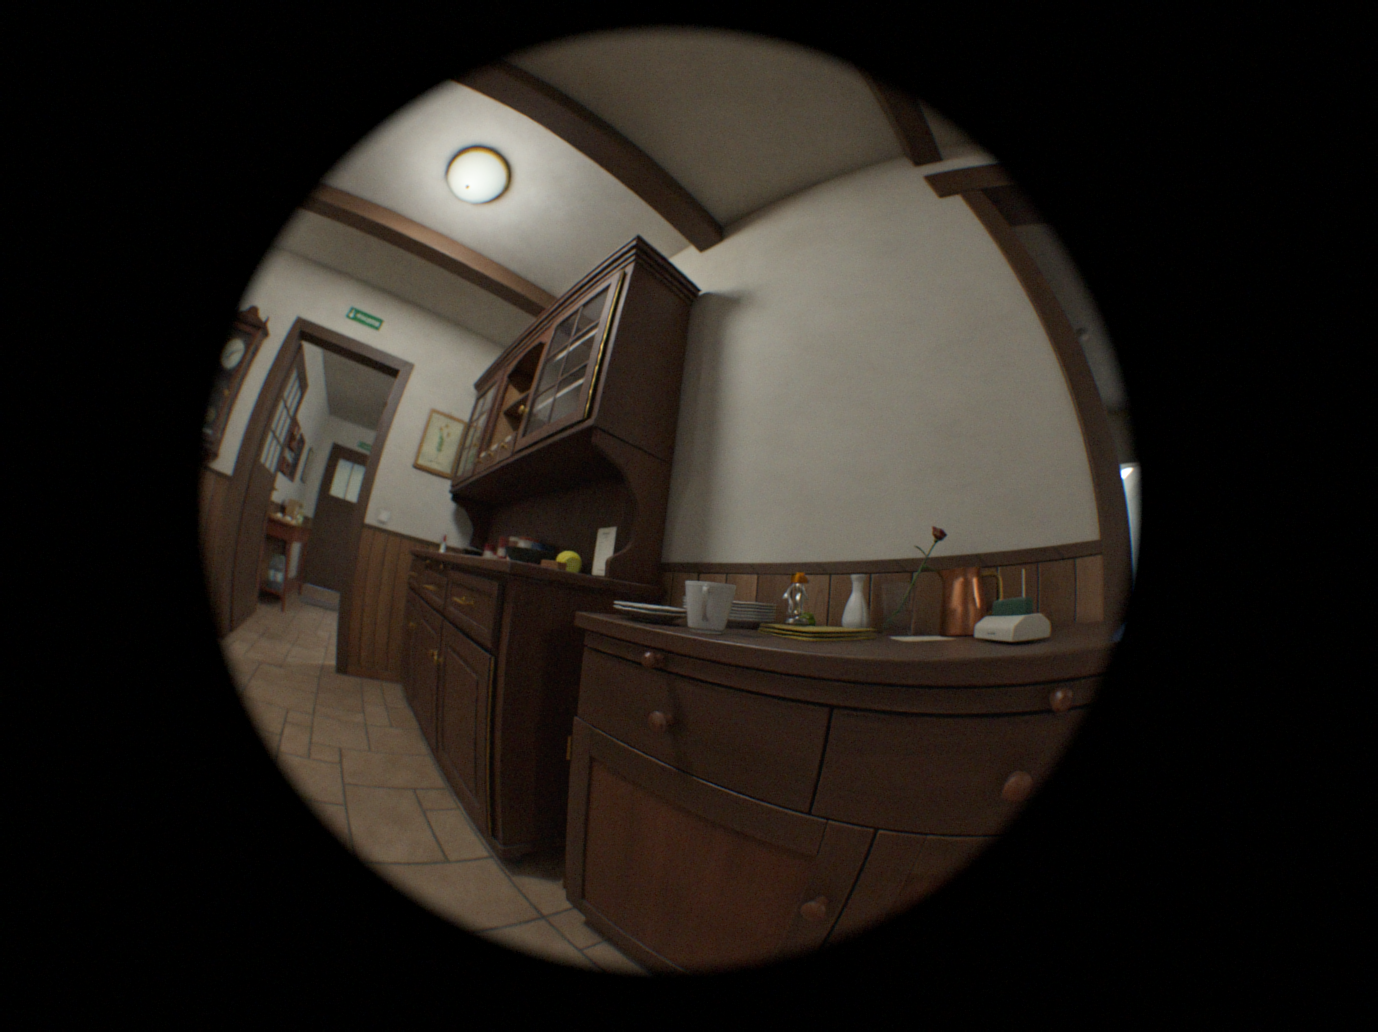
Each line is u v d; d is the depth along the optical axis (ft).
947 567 1.996
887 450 2.532
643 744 1.576
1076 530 1.341
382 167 2.923
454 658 3.097
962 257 2.191
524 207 4.510
